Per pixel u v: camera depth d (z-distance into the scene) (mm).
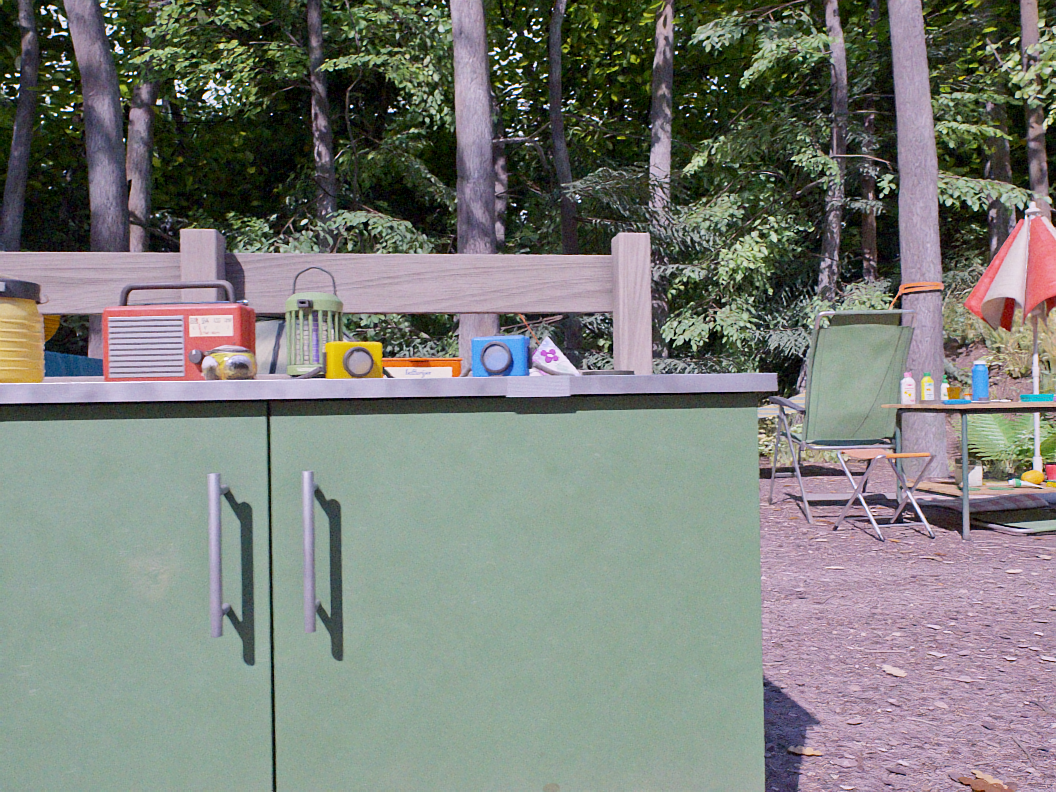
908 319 6397
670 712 892
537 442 876
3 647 808
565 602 878
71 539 816
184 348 1137
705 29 7766
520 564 873
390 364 1155
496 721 868
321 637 846
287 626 842
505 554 871
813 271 9396
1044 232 4657
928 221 6335
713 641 899
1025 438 6270
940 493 3704
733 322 7553
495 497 870
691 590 896
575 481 880
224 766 833
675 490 894
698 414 898
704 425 899
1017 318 7522
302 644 844
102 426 820
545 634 876
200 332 1134
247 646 837
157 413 827
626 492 887
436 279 1435
